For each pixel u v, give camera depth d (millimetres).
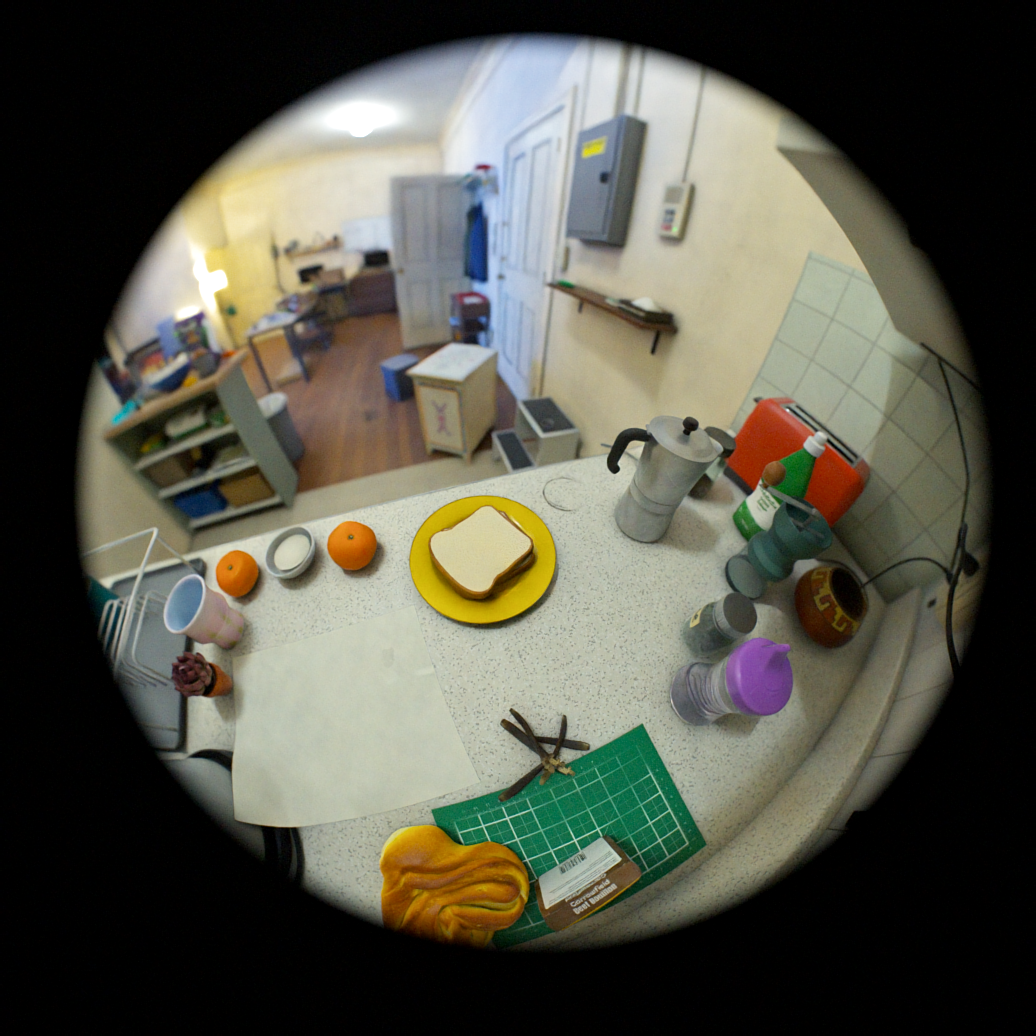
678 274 696
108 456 535
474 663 289
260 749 166
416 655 285
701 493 487
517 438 1704
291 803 138
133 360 543
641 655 306
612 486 498
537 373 1857
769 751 209
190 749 126
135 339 1718
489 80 1028
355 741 207
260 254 2783
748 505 424
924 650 163
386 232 3728
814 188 65
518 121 1019
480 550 355
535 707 261
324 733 204
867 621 318
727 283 567
